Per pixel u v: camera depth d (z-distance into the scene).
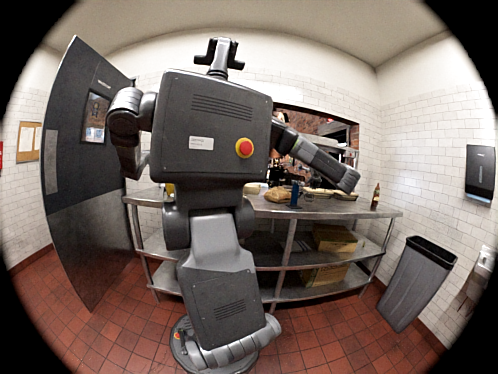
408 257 0.660
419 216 0.780
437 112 0.487
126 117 0.231
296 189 0.792
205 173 0.301
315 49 1.080
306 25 0.850
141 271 1.193
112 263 0.942
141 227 1.324
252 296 0.344
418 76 0.549
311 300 1.095
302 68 1.128
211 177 0.311
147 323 0.657
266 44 1.063
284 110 6.987
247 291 0.343
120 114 0.218
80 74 0.363
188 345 0.238
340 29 0.755
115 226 1.080
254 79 1.139
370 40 0.713
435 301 0.321
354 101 1.202
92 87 0.534
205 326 0.256
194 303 0.270
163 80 0.215
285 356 0.567
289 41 1.058
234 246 0.360
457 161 0.374
